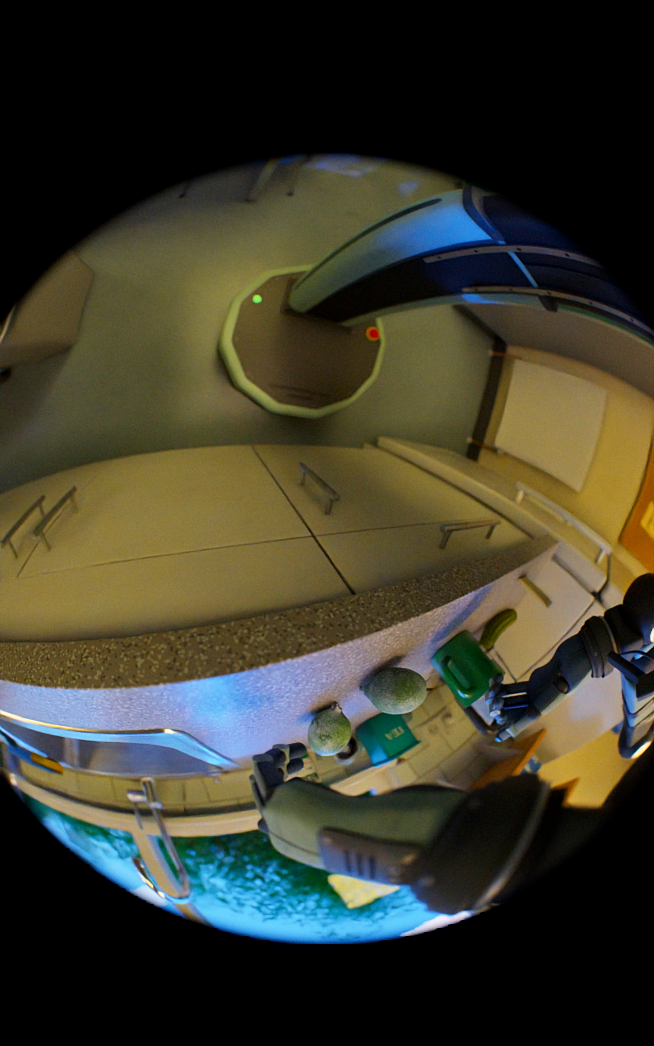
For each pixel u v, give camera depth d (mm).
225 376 677
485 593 249
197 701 129
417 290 233
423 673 373
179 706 126
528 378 817
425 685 201
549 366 688
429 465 805
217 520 329
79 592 172
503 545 416
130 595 192
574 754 361
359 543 334
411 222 76
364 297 314
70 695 77
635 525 472
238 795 373
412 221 74
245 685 138
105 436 580
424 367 930
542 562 388
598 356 327
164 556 249
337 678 193
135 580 209
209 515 338
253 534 314
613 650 93
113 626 159
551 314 332
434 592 210
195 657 126
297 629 158
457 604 216
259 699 160
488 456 1265
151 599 196
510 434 1049
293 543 311
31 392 265
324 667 166
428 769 477
